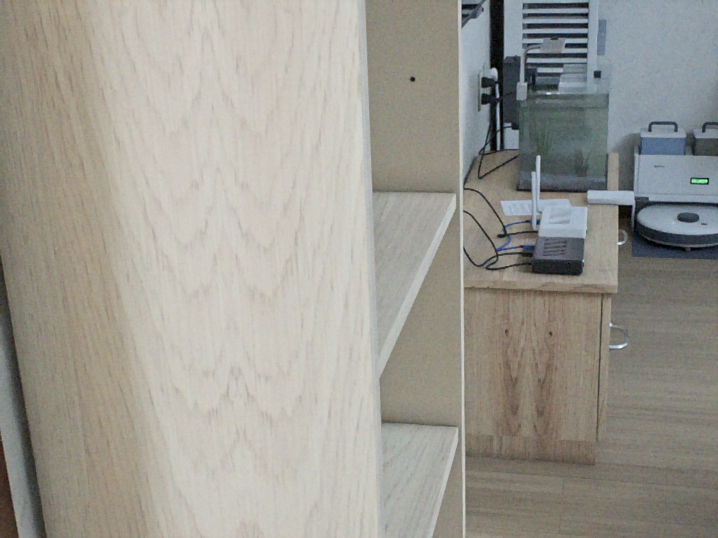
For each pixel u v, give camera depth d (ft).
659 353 10.139
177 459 2.515
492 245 8.293
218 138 2.218
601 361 8.063
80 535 2.653
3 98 2.288
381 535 2.493
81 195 2.329
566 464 8.396
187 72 2.183
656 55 13.053
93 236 2.358
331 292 2.285
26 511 2.659
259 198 2.245
